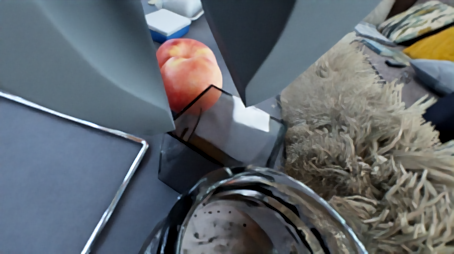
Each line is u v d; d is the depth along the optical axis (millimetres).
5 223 137
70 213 150
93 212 154
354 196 155
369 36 1495
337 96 246
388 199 141
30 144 178
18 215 141
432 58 1227
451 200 145
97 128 201
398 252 125
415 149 185
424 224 129
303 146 218
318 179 193
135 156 194
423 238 120
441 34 1282
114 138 202
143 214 161
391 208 144
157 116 58
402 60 1244
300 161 223
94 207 156
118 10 51
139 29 61
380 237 132
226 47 62
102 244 141
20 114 196
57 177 164
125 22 53
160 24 347
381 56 1277
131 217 157
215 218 71
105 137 200
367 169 170
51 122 198
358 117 190
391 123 190
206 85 192
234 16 52
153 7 462
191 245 64
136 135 211
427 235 111
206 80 190
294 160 225
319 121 239
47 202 151
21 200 148
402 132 180
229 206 71
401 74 1127
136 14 64
